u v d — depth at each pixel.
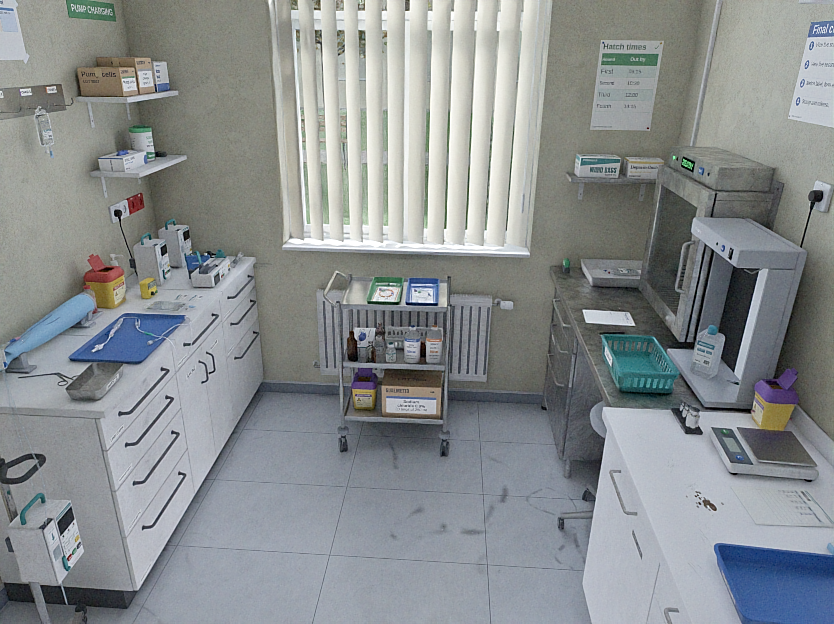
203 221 3.489
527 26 3.059
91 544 2.250
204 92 3.212
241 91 3.197
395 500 2.964
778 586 1.375
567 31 2.980
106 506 2.173
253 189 3.396
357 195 3.413
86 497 2.164
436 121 3.254
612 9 2.929
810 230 1.956
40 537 1.715
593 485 3.082
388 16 3.100
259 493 3.001
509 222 3.465
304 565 2.584
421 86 3.165
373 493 3.009
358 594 2.449
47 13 2.517
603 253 3.396
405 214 3.571
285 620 2.334
